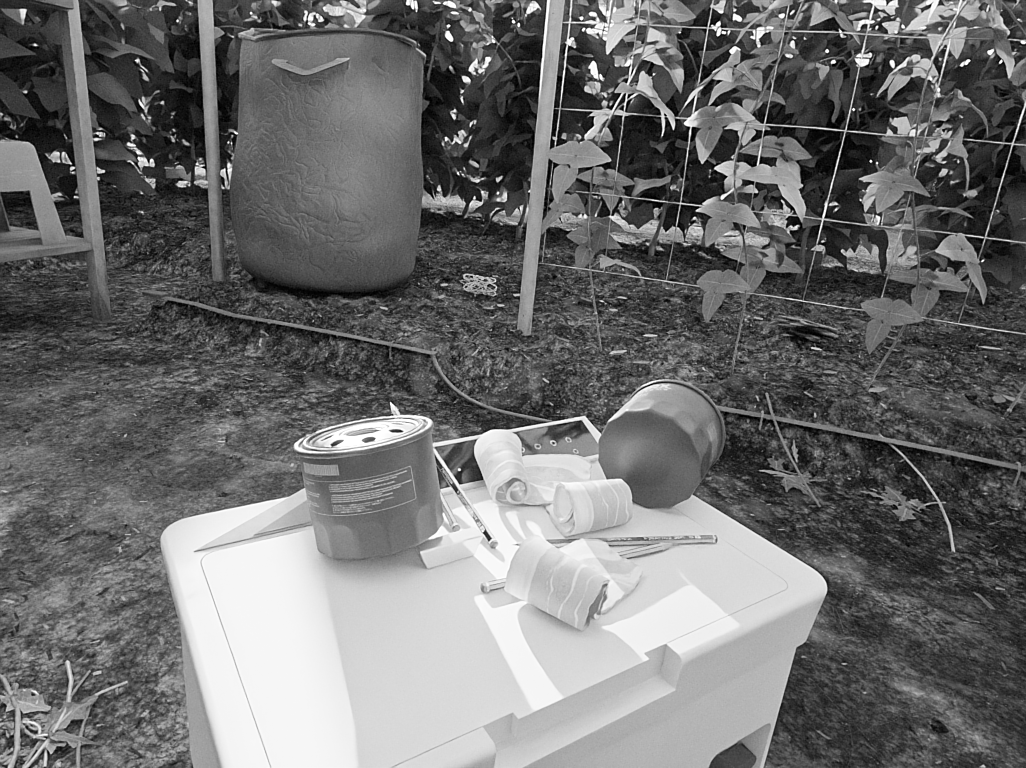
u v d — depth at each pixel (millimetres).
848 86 2350
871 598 881
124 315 1764
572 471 620
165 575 801
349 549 467
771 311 2167
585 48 2791
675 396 613
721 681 479
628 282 2331
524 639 436
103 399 1259
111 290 1977
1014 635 837
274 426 1208
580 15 2986
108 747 582
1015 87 2137
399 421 532
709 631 460
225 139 3726
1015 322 2271
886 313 1329
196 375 1403
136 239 2330
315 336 1563
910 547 1017
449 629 439
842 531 1042
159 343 1581
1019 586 943
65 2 1435
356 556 466
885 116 2550
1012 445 1198
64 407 1211
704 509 619
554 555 455
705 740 504
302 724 360
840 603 868
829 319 2140
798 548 981
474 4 2877
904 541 1033
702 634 456
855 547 1001
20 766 558
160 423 1182
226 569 476
